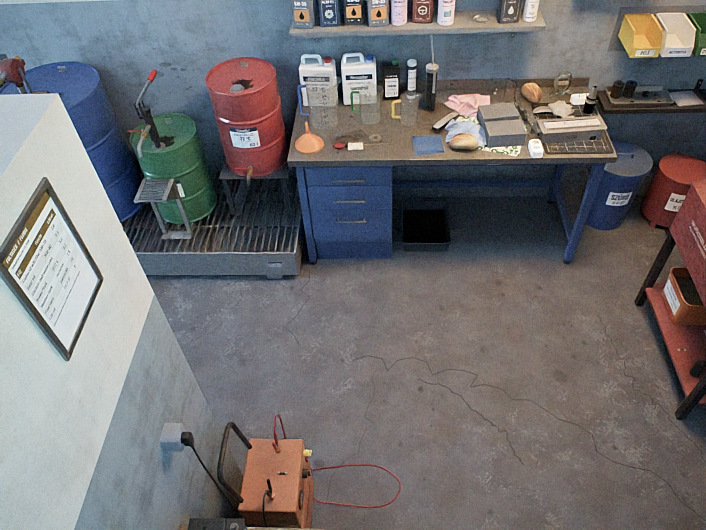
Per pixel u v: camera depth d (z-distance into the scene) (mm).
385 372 3267
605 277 3651
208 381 3281
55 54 3492
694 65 3385
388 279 3724
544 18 3214
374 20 3072
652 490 2763
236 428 2283
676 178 3614
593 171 3194
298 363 3333
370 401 3150
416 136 3192
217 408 3165
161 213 3780
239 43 3395
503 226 3995
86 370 1375
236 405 3172
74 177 1325
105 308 1469
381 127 3315
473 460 2904
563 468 2855
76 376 1331
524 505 2746
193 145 3461
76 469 1329
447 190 4176
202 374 3314
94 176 1415
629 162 3613
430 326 3463
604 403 3076
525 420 3034
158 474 1804
